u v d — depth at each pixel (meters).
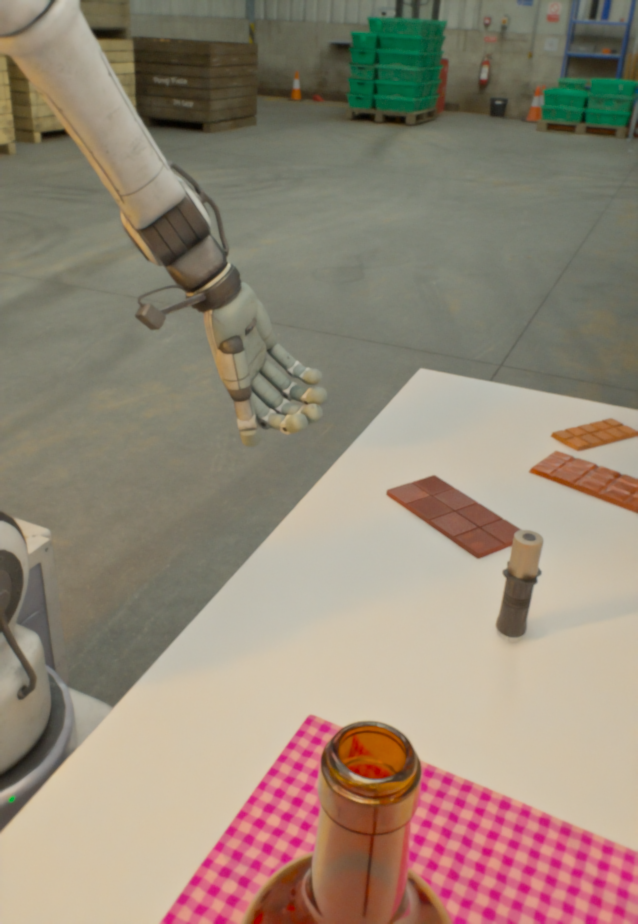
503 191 7.182
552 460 1.064
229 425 2.844
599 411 1.228
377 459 1.062
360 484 1.002
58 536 2.203
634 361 3.579
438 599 0.809
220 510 2.354
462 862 0.554
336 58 14.205
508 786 0.613
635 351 3.693
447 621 0.779
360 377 3.280
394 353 3.535
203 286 0.894
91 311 3.851
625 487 1.008
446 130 11.200
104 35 9.537
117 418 2.854
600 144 10.556
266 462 2.619
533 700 0.693
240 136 9.693
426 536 0.907
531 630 0.773
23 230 5.181
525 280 4.659
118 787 0.597
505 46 13.092
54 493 2.396
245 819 0.577
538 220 6.149
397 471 1.036
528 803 0.600
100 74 0.667
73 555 2.129
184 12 12.662
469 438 1.128
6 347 3.399
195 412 2.925
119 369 3.244
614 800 0.606
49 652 1.044
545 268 4.914
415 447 1.097
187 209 0.846
